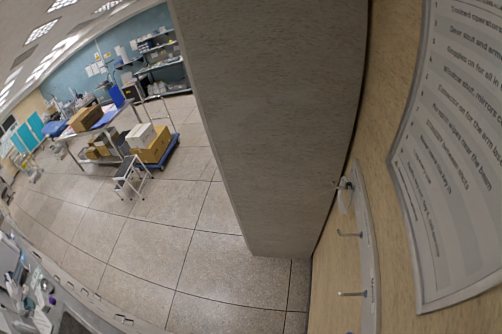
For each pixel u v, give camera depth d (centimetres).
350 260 59.3
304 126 63.6
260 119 64.8
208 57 50.3
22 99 414.3
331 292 76.3
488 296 5.7
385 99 37.0
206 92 59.8
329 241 97.8
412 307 20.0
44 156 439.5
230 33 44.0
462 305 9.4
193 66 53.0
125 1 249.4
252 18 40.0
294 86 53.5
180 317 137.8
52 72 438.6
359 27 35.3
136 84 420.6
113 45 389.5
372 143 47.5
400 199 30.0
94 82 487.9
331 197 89.7
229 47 47.3
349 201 56.8
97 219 222.5
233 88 57.4
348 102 53.2
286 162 77.9
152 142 242.4
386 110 37.2
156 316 138.3
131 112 446.1
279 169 81.6
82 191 268.7
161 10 322.0
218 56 49.8
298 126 64.1
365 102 50.4
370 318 31.5
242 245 179.3
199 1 37.0
